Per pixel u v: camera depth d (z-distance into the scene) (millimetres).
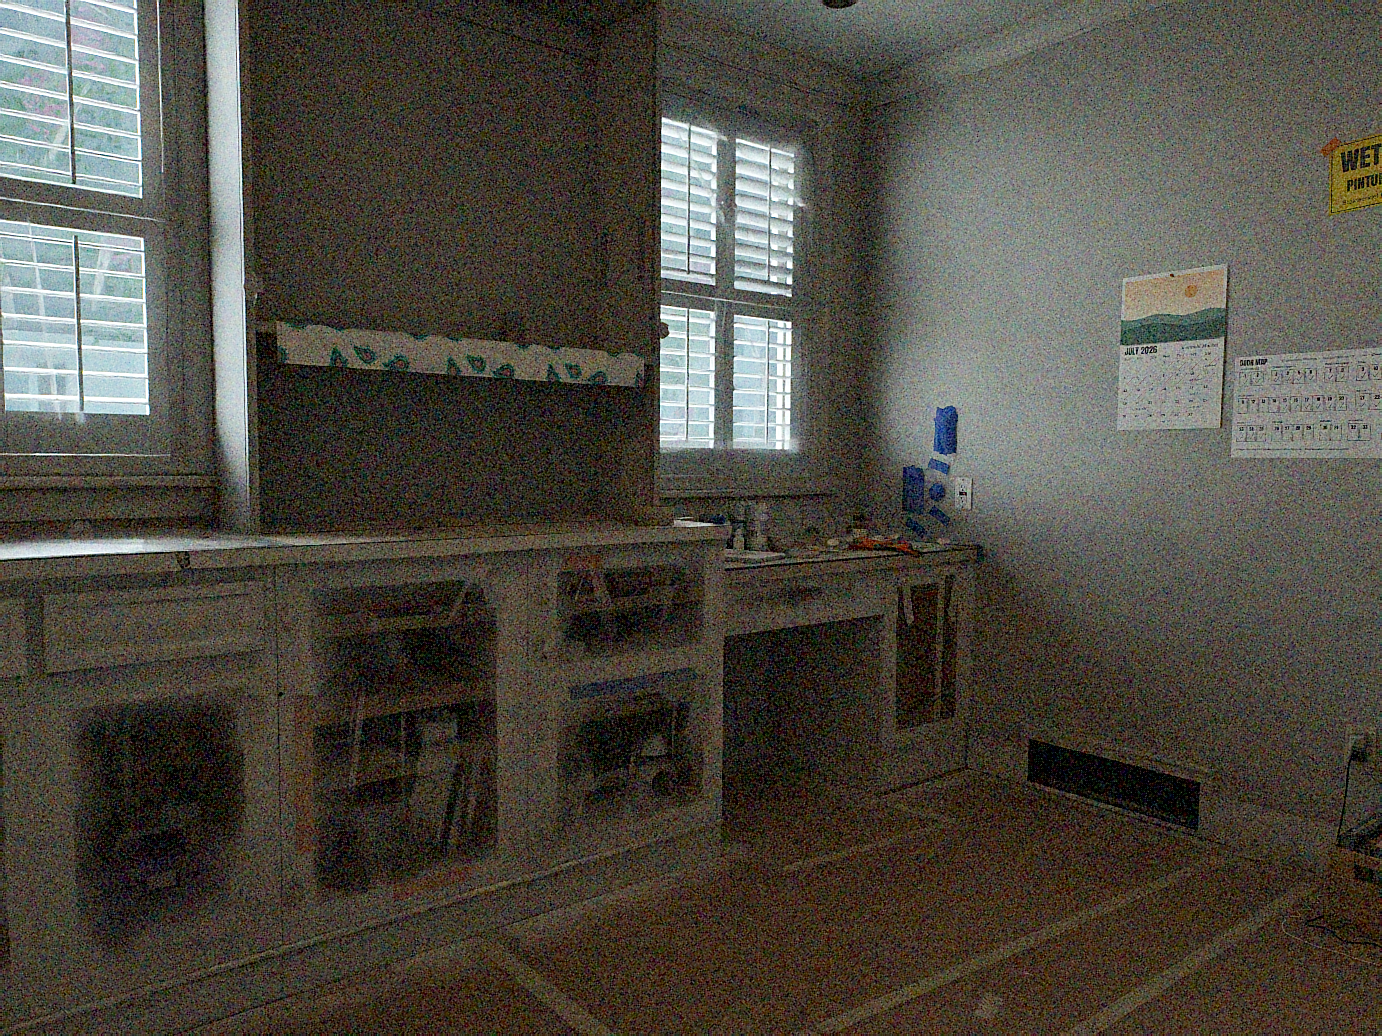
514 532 2302
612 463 3027
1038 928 2299
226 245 2232
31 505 2164
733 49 3322
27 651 1679
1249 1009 1969
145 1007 1829
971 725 3484
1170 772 2922
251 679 1902
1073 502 3154
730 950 2183
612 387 3013
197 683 1846
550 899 2370
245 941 1927
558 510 3018
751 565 2763
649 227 2836
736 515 3205
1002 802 3142
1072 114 3111
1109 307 3037
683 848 2623
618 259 2963
